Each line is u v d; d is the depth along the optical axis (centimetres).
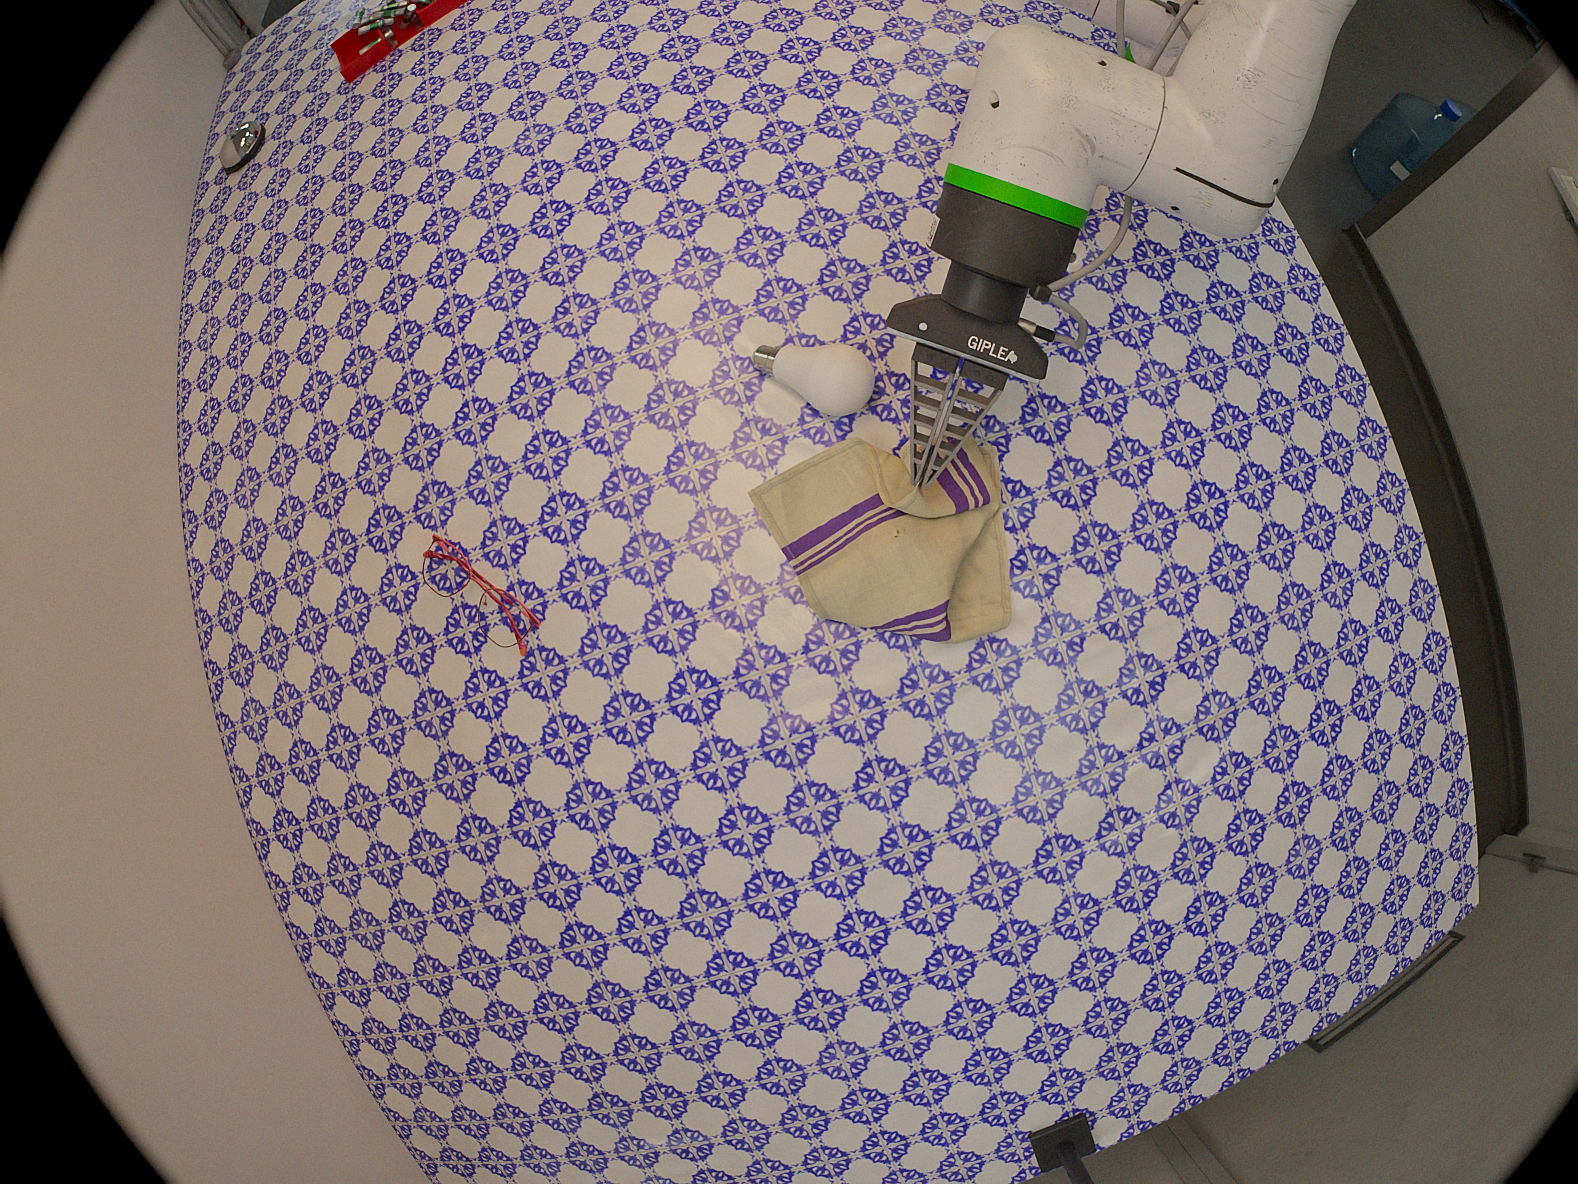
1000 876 66.3
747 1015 65.1
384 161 72.0
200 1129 32.0
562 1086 64.0
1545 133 69.7
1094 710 67.5
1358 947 65.3
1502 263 108.3
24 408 36.6
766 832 66.5
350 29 70.9
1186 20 51.4
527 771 66.8
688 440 69.2
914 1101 64.3
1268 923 65.7
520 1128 63.4
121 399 57.0
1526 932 104.1
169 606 62.8
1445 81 171.4
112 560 53.2
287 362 69.9
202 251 71.5
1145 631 68.1
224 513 68.5
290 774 66.3
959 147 48.8
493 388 69.6
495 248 70.8
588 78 72.7
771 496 68.7
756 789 66.8
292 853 65.6
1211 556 68.7
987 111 45.8
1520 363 115.9
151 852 47.4
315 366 69.9
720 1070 64.5
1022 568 68.5
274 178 72.2
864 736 67.2
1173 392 69.9
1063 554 68.6
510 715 67.2
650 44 73.1
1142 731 67.4
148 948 40.6
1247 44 36.1
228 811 63.2
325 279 70.7
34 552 38.8
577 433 69.2
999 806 66.8
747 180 71.4
